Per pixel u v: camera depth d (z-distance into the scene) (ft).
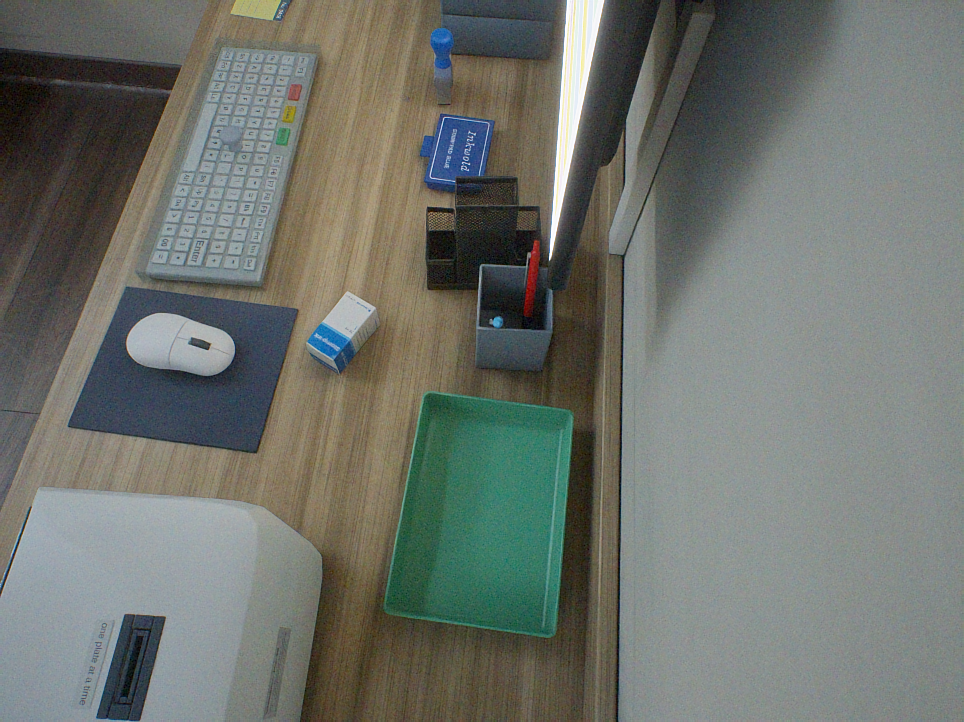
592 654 1.861
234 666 1.367
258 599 1.453
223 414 2.263
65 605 1.383
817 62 0.949
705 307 1.358
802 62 1.000
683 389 1.457
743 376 1.111
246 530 1.475
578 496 2.188
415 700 1.923
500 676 1.956
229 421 2.253
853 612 0.721
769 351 1.015
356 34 3.067
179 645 1.358
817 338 0.866
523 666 1.969
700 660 1.180
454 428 2.261
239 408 2.274
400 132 2.825
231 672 1.361
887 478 0.684
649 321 1.859
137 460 2.198
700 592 1.216
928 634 0.600
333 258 2.550
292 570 1.667
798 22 1.031
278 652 1.586
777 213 1.037
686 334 1.477
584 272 2.555
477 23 2.872
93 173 5.779
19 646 1.349
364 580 2.058
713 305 1.308
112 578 1.408
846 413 0.776
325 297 2.477
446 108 2.890
